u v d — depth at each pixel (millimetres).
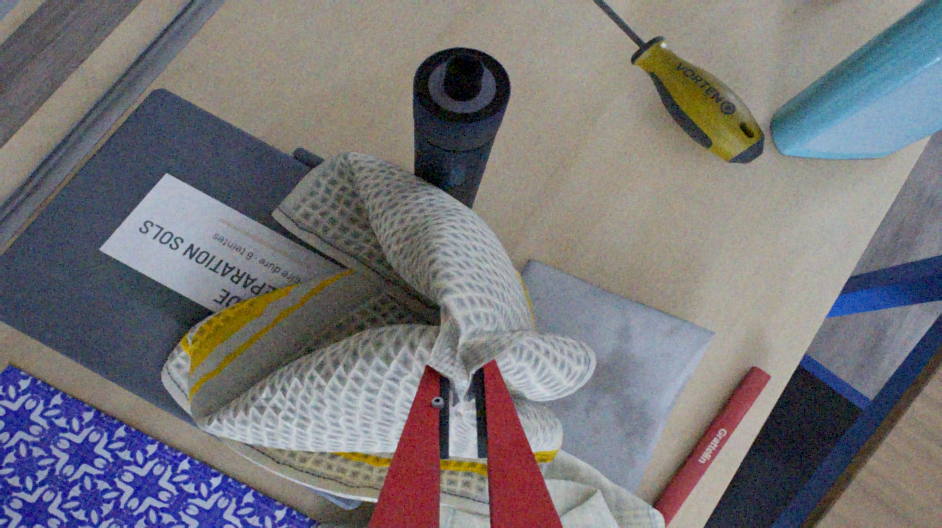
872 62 351
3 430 377
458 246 224
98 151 370
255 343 335
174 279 357
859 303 760
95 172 366
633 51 457
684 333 408
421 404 155
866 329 1219
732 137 417
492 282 216
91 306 352
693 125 423
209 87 428
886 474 496
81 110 419
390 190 308
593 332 401
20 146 411
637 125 447
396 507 132
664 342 410
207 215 365
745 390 410
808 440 917
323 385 236
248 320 337
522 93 445
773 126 448
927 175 1289
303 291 347
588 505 351
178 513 376
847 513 488
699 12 467
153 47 429
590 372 249
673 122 449
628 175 439
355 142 429
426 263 211
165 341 351
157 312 354
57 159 408
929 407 508
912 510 492
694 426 410
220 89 428
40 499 372
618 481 397
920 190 1282
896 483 495
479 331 175
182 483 379
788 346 425
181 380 340
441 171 311
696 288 428
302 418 257
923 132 406
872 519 488
